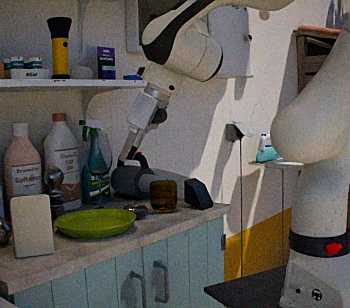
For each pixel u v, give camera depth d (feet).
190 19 2.652
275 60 8.327
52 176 3.882
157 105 3.198
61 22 3.769
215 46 2.955
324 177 2.645
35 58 3.598
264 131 8.080
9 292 2.445
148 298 3.503
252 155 7.767
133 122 3.209
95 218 3.827
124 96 5.260
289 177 9.072
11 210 2.814
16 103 4.118
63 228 3.279
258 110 7.862
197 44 2.848
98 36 4.878
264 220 8.282
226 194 7.158
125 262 3.277
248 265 7.902
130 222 3.403
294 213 2.693
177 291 3.801
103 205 4.442
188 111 6.253
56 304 2.780
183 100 6.151
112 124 5.134
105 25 4.948
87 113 4.757
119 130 5.228
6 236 3.096
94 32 4.828
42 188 3.995
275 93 8.374
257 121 7.851
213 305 4.275
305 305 2.579
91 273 3.015
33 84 3.376
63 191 4.141
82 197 4.836
